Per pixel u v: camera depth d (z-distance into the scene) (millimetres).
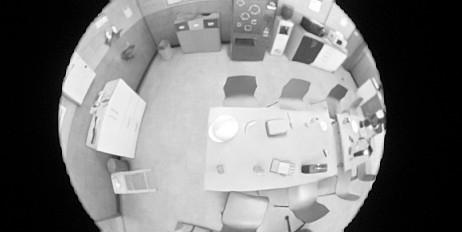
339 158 1508
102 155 1216
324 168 711
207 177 918
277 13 1675
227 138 1001
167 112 1976
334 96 1434
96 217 616
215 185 892
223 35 2446
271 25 1472
